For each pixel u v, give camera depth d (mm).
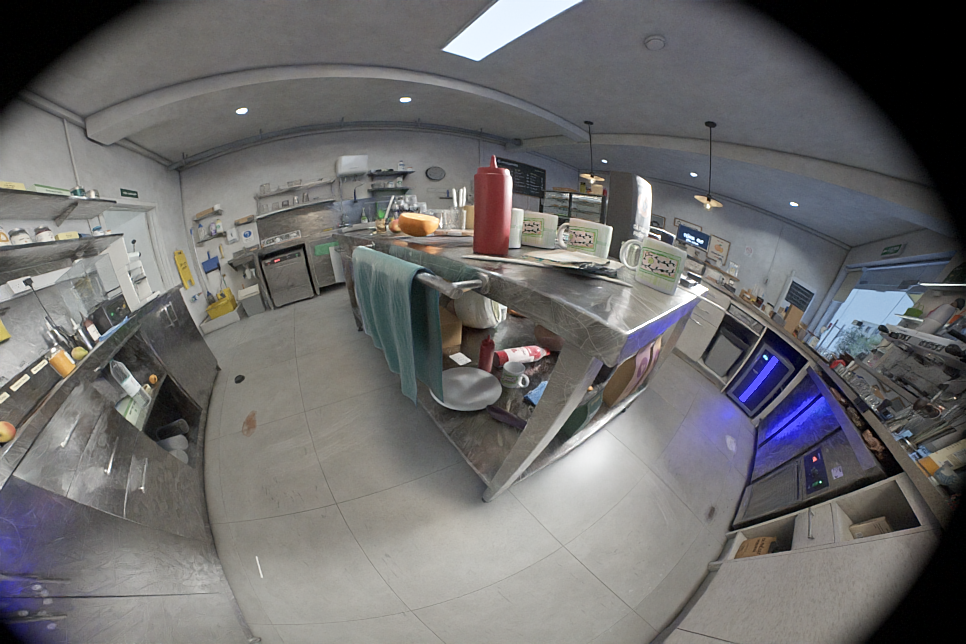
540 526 655
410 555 578
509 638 202
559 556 524
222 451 855
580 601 303
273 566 420
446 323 1085
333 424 1077
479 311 1155
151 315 573
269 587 315
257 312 2248
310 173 1651
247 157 968
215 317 2000
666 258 218
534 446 361
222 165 852
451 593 429
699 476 631
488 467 674
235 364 1476
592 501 708
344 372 1392
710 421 904
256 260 1807
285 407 1151
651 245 228
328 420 1096
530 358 1035
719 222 1221
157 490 302
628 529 546
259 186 1438
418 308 420
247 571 347
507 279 231
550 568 484
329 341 1679
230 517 560
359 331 1779
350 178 1937
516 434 772
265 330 1896
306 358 1514
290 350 1601
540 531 637
